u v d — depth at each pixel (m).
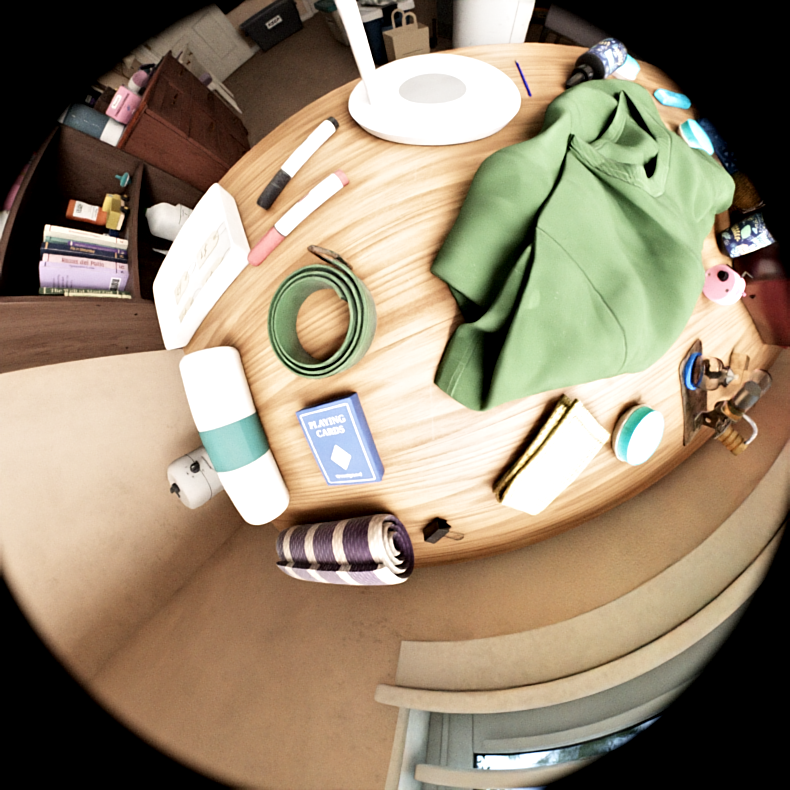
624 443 0.112
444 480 0.183
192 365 0.137
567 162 0.059
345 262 0.130
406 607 0.193
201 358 0.141
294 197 0.142
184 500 0.311
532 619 0.110
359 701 0.074
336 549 0.167
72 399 0.175
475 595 0.174
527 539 0.181
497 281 0.107
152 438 0.397
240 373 0.181
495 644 0.100
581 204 0.060
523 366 0.099
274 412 0.207
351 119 0.104
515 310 0.095
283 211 0.148
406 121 0.088
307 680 0.099
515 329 0.095
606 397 0.126
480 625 0.133
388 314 0.156
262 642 0.153
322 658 0.132
